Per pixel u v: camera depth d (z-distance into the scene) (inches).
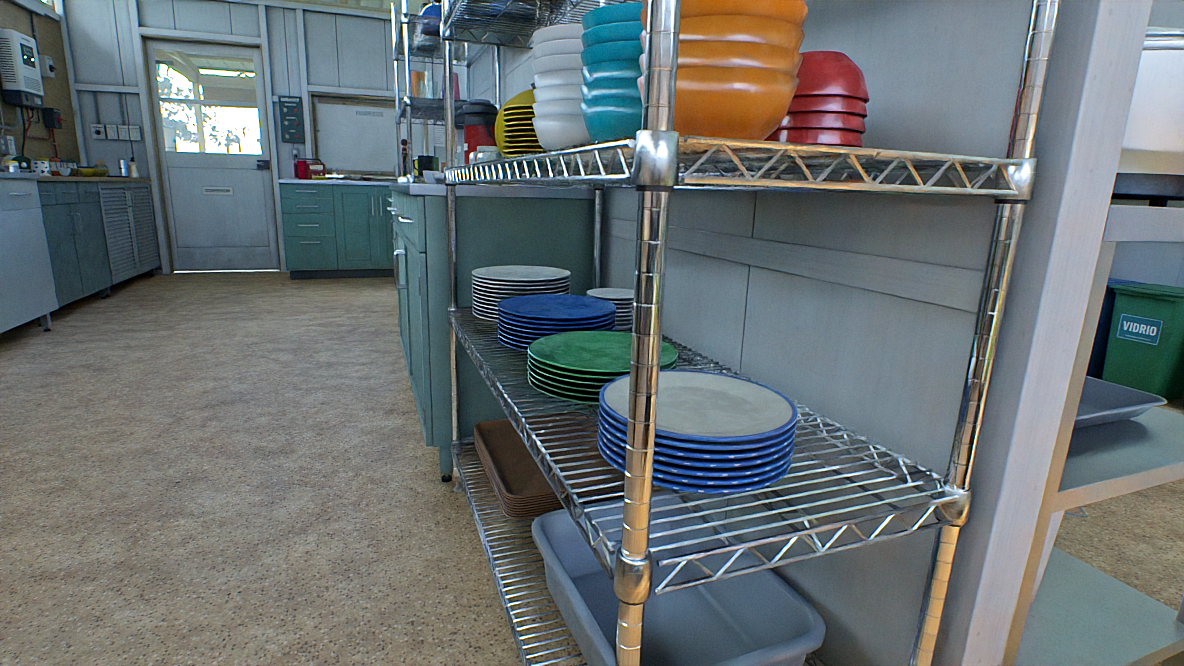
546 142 36.37
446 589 51.68
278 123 219.59
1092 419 36.62
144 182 201.39
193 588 50.55
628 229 62.26
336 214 210.76
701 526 23.46
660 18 16.82
